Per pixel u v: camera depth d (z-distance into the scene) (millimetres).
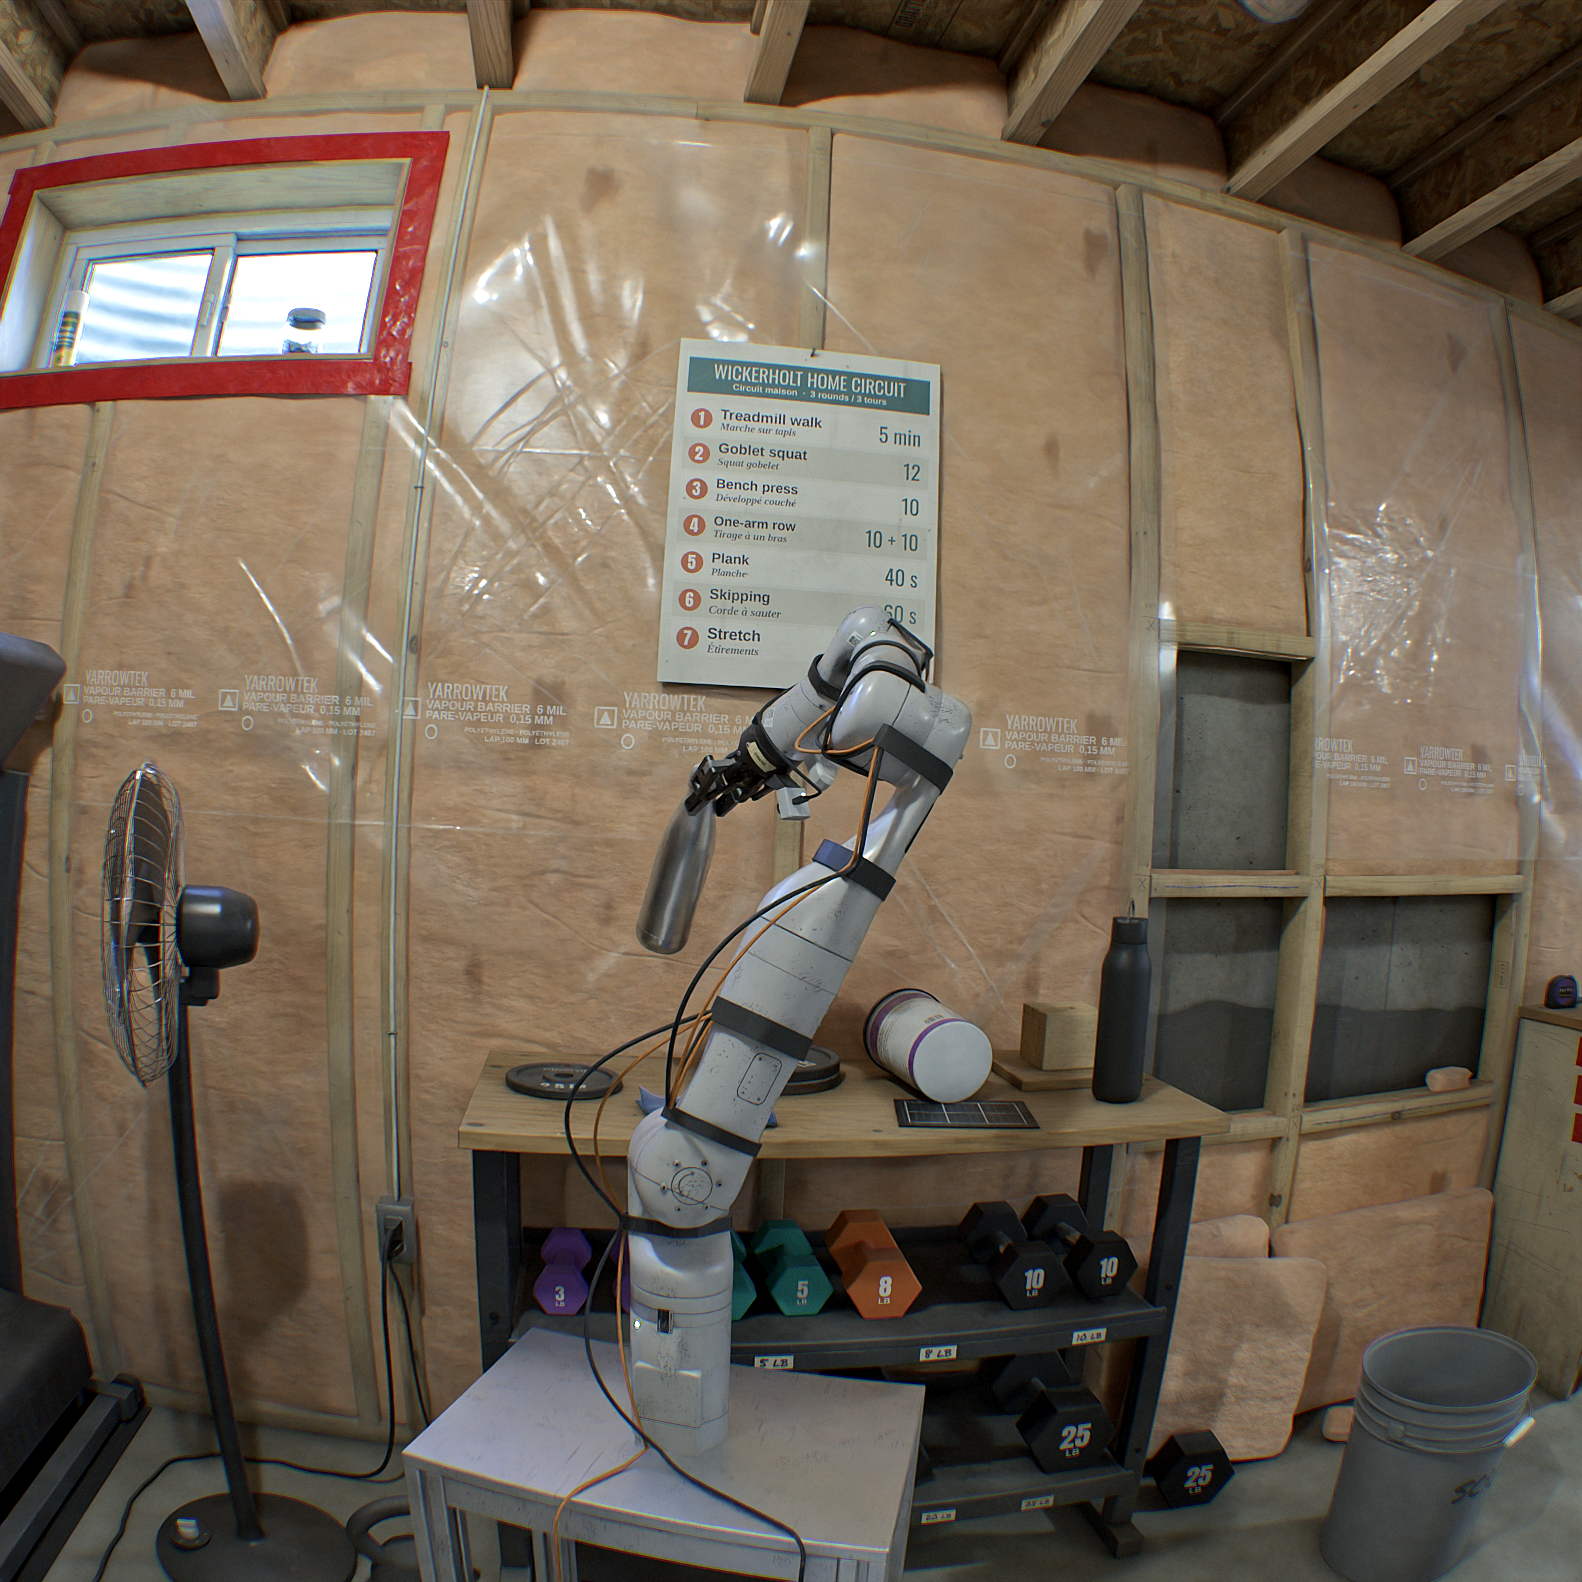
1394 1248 1887
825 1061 1618
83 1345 1432
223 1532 1220
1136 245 1921
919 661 1225
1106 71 1909
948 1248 1718
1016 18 1769
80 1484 1245
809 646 1778
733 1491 840
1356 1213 1928
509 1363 1046
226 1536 1212
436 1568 837
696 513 1752
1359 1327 1851
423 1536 832
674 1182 893
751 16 1822
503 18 1507
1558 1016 1893
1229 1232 1838
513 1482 817
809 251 1814
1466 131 1773
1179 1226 1471
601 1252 1634
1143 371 1915
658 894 1481
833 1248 1597
